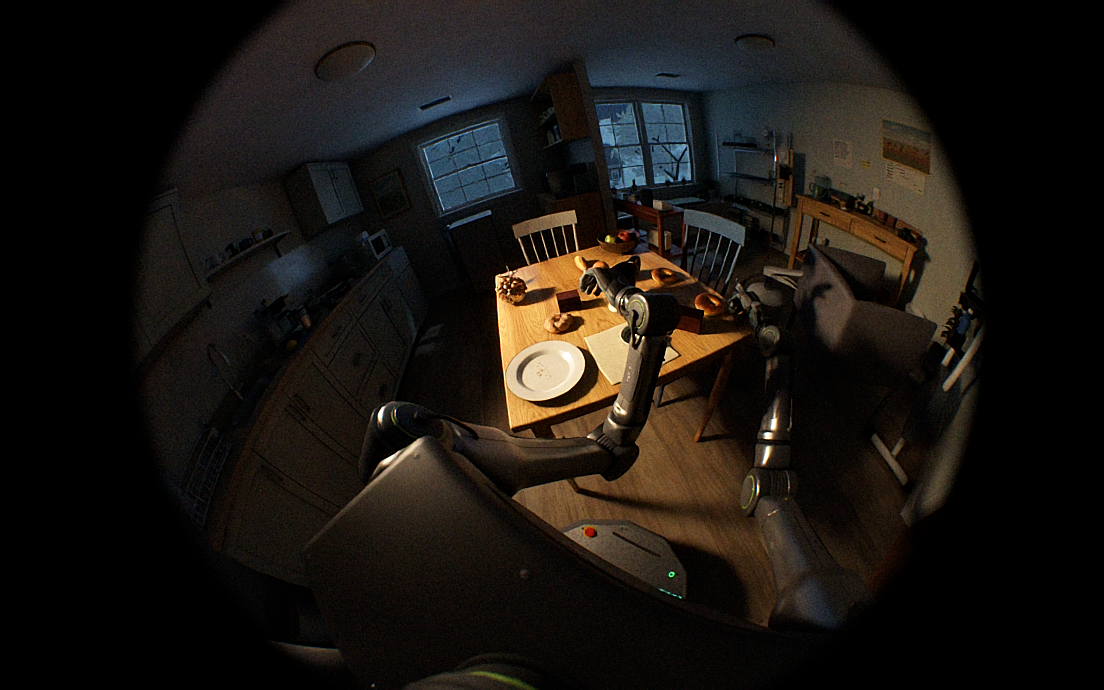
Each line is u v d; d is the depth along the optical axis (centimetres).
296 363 78.0
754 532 60.8
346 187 175.6
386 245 227.5
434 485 12.9
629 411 46.1
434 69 93.0
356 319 140.4
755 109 164.9
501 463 28.4
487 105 209.2
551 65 135.4
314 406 84.0
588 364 64.7
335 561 7.6
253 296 87.0
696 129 262.5
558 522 91.0
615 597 6.8
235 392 56.1
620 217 279.7
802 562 10.6
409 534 10.1
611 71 161.3
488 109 212.4
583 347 70.2
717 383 78.1
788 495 25.7
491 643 5.0
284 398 66.2
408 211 255.5
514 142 242.6
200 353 40.3
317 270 160.9
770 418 37.6
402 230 265.7
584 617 6.1
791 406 35.4
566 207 208.9
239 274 74.6
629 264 80.6
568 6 56.0
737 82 150.8
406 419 23.1
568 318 78.3
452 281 320.7
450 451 16.4
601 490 99.8
